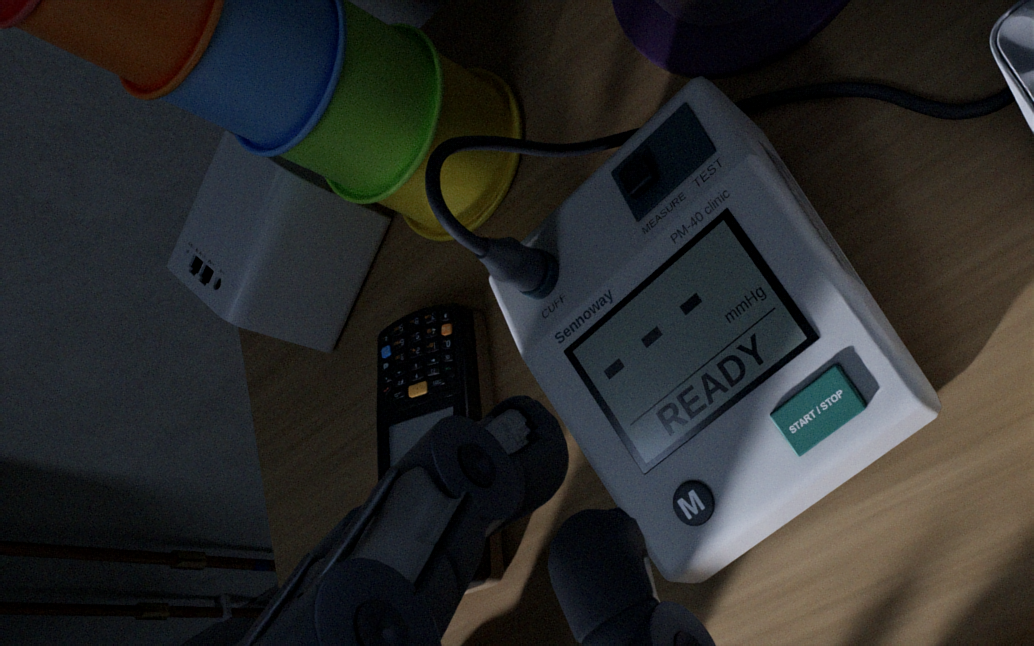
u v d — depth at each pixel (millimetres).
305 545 640
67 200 745
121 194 756
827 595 436
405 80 529
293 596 147
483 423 162
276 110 486
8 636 1441
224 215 611
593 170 561
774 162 440
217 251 608
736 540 431
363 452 625
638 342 435
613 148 556
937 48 456
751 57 505
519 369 564
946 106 442
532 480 153
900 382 393
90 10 412
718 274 418
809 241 404
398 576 119
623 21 559
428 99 542
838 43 487
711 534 429
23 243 770
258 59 464
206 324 932
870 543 430
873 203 460
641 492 441
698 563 436
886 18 474
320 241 611
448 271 613
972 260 428
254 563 1409
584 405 449
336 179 553
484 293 592
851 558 434
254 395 701
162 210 784
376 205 665
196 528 1316
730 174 414
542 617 522
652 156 437
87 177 731
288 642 110
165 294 876
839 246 465
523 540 539
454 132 558
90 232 781
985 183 432
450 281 610
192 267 625
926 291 437
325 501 637
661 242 428
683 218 424
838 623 431
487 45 632
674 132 433
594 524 177
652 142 438
